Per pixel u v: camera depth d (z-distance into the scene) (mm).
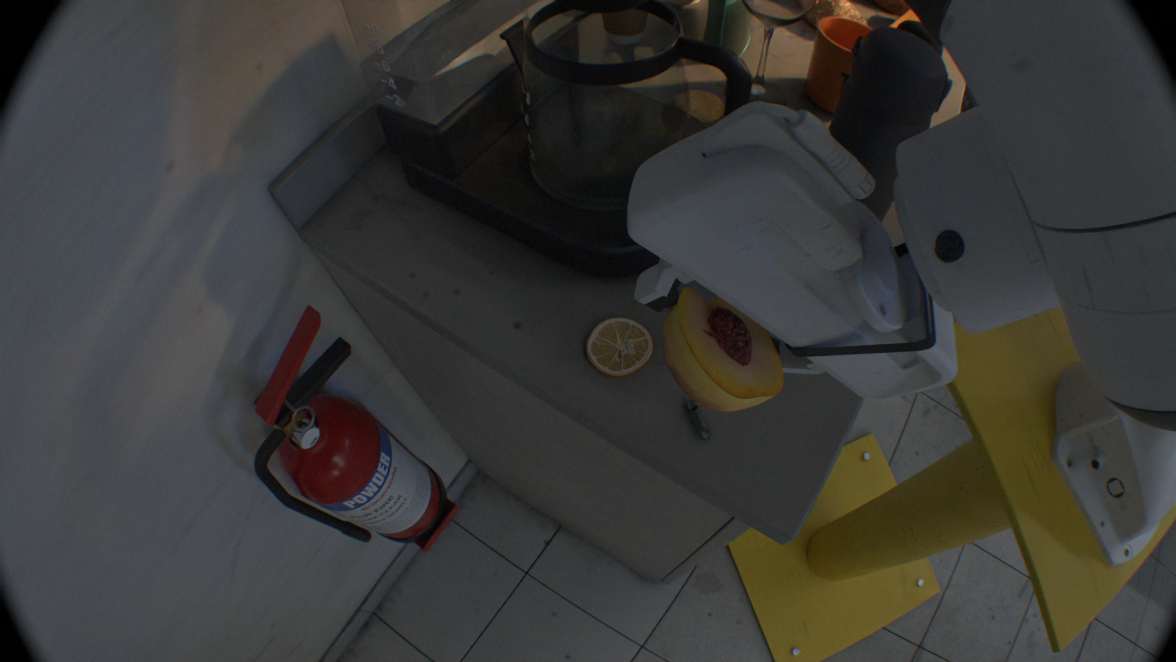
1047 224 99
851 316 257
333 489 571
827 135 183
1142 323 76
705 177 201
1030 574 369
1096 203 77
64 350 321
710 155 204
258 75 385
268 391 487
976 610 1097
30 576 319
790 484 392
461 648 1137
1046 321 469
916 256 198
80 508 381
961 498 602
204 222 417
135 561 477
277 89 412
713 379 272
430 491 792
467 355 502
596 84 344
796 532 377
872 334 266
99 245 321
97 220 310
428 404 935
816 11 629
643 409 422
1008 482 401
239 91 378
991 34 80
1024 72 78
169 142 341
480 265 482
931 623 1100
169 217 378
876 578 1154
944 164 174
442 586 1201
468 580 1208
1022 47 75
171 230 387
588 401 426
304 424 521
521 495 1225
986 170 159
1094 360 99
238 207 445
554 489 848
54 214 267
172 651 580
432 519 820
